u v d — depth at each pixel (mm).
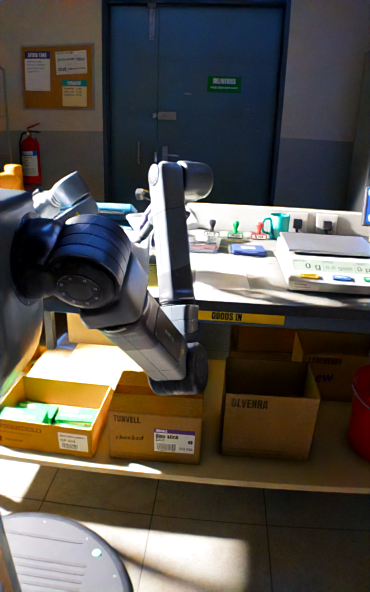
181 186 926
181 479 1340
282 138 3243
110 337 691
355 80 3039
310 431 1356
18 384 1589
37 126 3382
